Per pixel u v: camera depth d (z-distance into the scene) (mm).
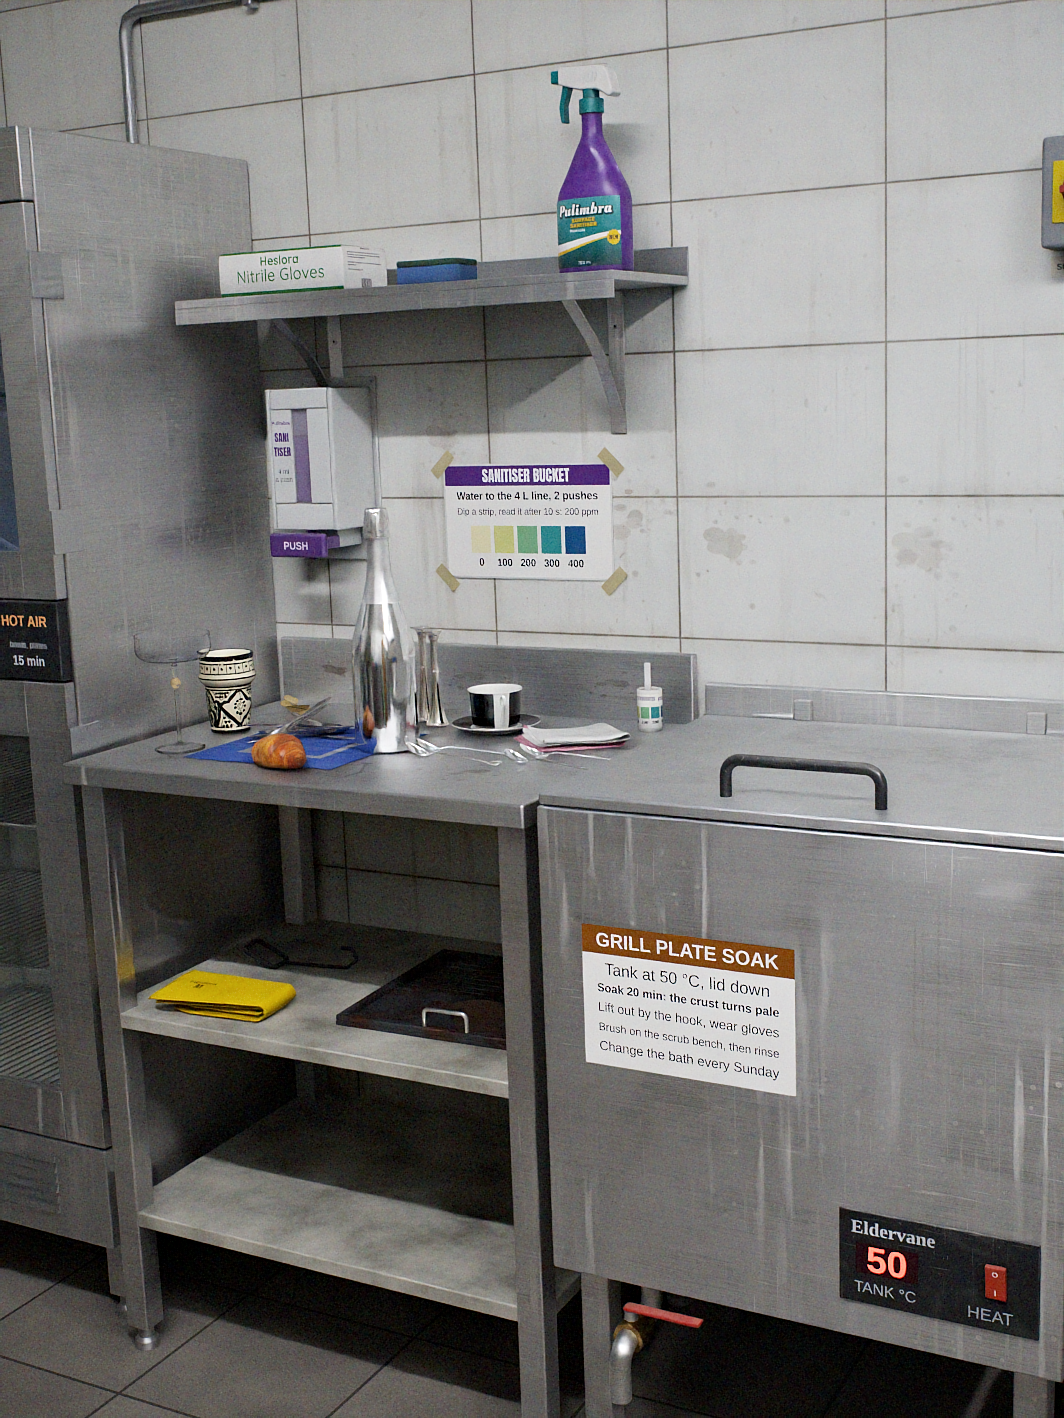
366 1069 2253
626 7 2364
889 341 2275
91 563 2438
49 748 2441
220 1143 2768
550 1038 2083
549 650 2573
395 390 2645
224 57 2684
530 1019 2118
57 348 2357
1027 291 2181
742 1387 2397
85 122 2834
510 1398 2393
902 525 2310
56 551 2371
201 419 2630
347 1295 2683
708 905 1951
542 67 2438
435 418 2620
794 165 2293
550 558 2566
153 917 2596
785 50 2272
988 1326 1876
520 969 2111
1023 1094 1815
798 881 1894
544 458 2545
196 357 2612
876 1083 1892
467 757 2282
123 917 2439
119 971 2437
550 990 2071
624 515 2500
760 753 2194
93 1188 2557
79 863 2454
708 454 2423
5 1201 2654
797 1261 1978
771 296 2340
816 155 2277
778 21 2269
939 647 2316
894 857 1837
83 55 2812
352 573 2742
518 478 2568
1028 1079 1810
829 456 2341
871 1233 1922
